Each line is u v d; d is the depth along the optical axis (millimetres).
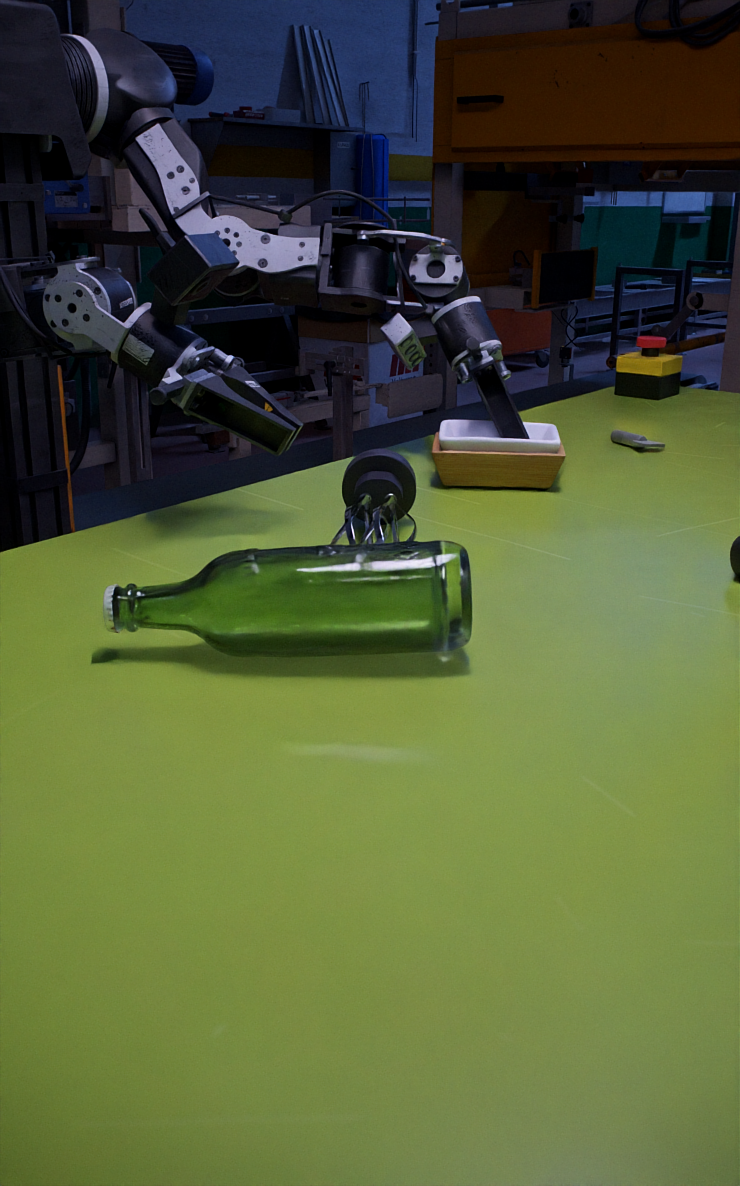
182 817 491
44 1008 376
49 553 847
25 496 1143
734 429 1324
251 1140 324
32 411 1128
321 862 459
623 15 3608
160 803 502
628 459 1168
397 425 3752
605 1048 361
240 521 934
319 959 401
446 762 541
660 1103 339
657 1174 314
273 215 2804
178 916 424
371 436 3578
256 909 429
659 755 550
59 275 869
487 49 3824
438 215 4246
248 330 5710
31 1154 319
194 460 4666
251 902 433
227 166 5600
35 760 539
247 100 5611
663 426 1337
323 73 5985
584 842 475
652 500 1011
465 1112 335
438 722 582
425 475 1093
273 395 3470
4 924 419
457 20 3992
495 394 1088
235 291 1151
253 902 433
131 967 396
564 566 829
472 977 393
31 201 1085
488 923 422
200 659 658
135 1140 324
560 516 958
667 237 9602
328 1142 324
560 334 5092
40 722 578
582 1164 317
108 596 645
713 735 571
